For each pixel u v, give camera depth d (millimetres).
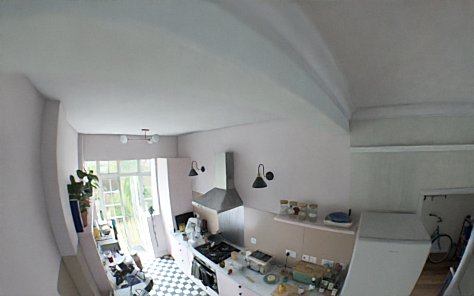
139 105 1150
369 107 1247
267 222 2132
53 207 598
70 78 481
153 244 3113
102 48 153
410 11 199
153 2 146
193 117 1792
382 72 607
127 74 249
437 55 302
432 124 879
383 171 1241
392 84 711
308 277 1465
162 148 3476
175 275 2600
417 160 1002
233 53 264
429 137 910
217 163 2533
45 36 70
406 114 1053
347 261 1395
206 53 228
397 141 1145
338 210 1535
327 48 504
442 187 791
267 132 2133
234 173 2532
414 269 546
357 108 1324
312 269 1536
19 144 281
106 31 125
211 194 2428
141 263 2605
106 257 1604
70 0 62
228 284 1785
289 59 437
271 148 2097
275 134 2055
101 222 2350
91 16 92
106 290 935
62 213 649
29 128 380
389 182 1195
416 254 568
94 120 1389
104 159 2493
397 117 1127
